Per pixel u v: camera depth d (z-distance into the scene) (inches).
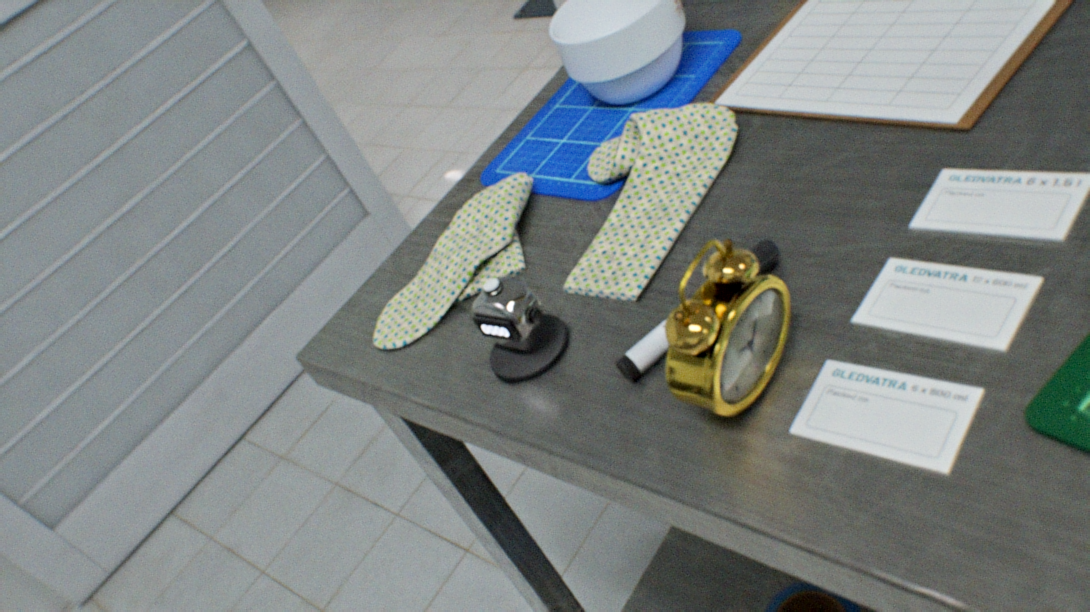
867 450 19.70
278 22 176.04
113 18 73.71
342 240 91.00
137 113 75.79
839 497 19.32
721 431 21.77
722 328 20.33
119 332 77.25
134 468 79.39
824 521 19.08
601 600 57.83
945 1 30.15
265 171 84.17
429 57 133.84
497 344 27.28
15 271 71.43
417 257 33.19
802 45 31.95
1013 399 19.35
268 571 72.30
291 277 87.59
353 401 83.17
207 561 76.14
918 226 23.71
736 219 27.11
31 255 71.99
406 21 148.28
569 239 29.99
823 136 28.18
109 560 79.26
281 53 83.19
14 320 71.88
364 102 132.07
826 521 19.06
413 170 110.83
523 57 120.37
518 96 113.04
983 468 18.55
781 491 19.97
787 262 24.92
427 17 145.68
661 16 31.90
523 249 30.70
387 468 74.85
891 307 22.18
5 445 72.75
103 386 77.05
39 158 71.45
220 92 80.28
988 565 17.23
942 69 27.75
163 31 76.39
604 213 30.20
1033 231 22.10
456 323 29.32
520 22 128.81
